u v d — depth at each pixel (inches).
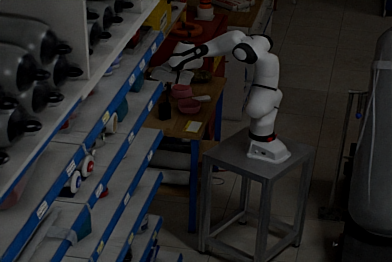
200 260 173.83
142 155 134.51
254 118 154.87
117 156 115.08
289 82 250.96
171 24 166.52
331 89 247.31
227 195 195.68
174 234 181.64
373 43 278.93
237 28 210.39
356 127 226.73
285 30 287.64
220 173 204.26
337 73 257.35
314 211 190.68
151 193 142.51
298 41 279.24
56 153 96.22
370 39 281.96
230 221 178.76
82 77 90.48
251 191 197.43
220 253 176.10
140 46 124.15
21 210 85.95
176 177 178.45
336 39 281.38
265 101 149.07
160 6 155.72
